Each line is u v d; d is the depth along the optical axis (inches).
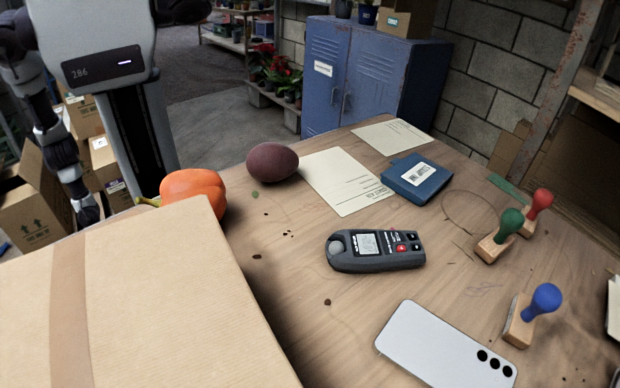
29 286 6.14
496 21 45.27
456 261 13.47
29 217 38.27
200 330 6.14
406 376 9.36
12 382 4.22
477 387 8.65
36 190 37.97
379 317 11.17
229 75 132.72
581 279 12.63
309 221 14.92
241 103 107.51
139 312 6.24
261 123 95.82
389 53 48.69
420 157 19.13
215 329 6.20
